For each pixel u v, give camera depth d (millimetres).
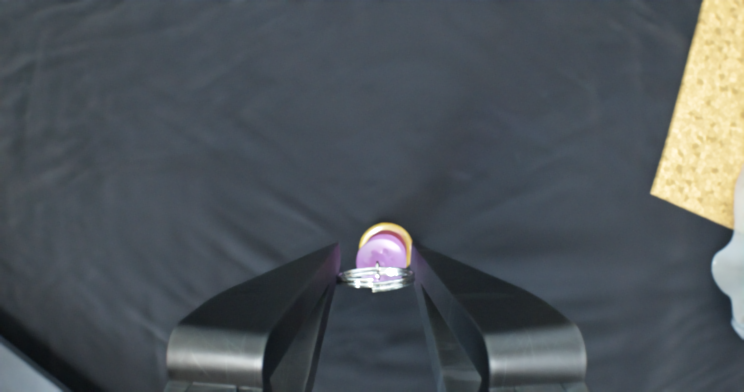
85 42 221
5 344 201
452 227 204
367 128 207
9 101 226
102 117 220
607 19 196
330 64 208
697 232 193
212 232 214
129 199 218
